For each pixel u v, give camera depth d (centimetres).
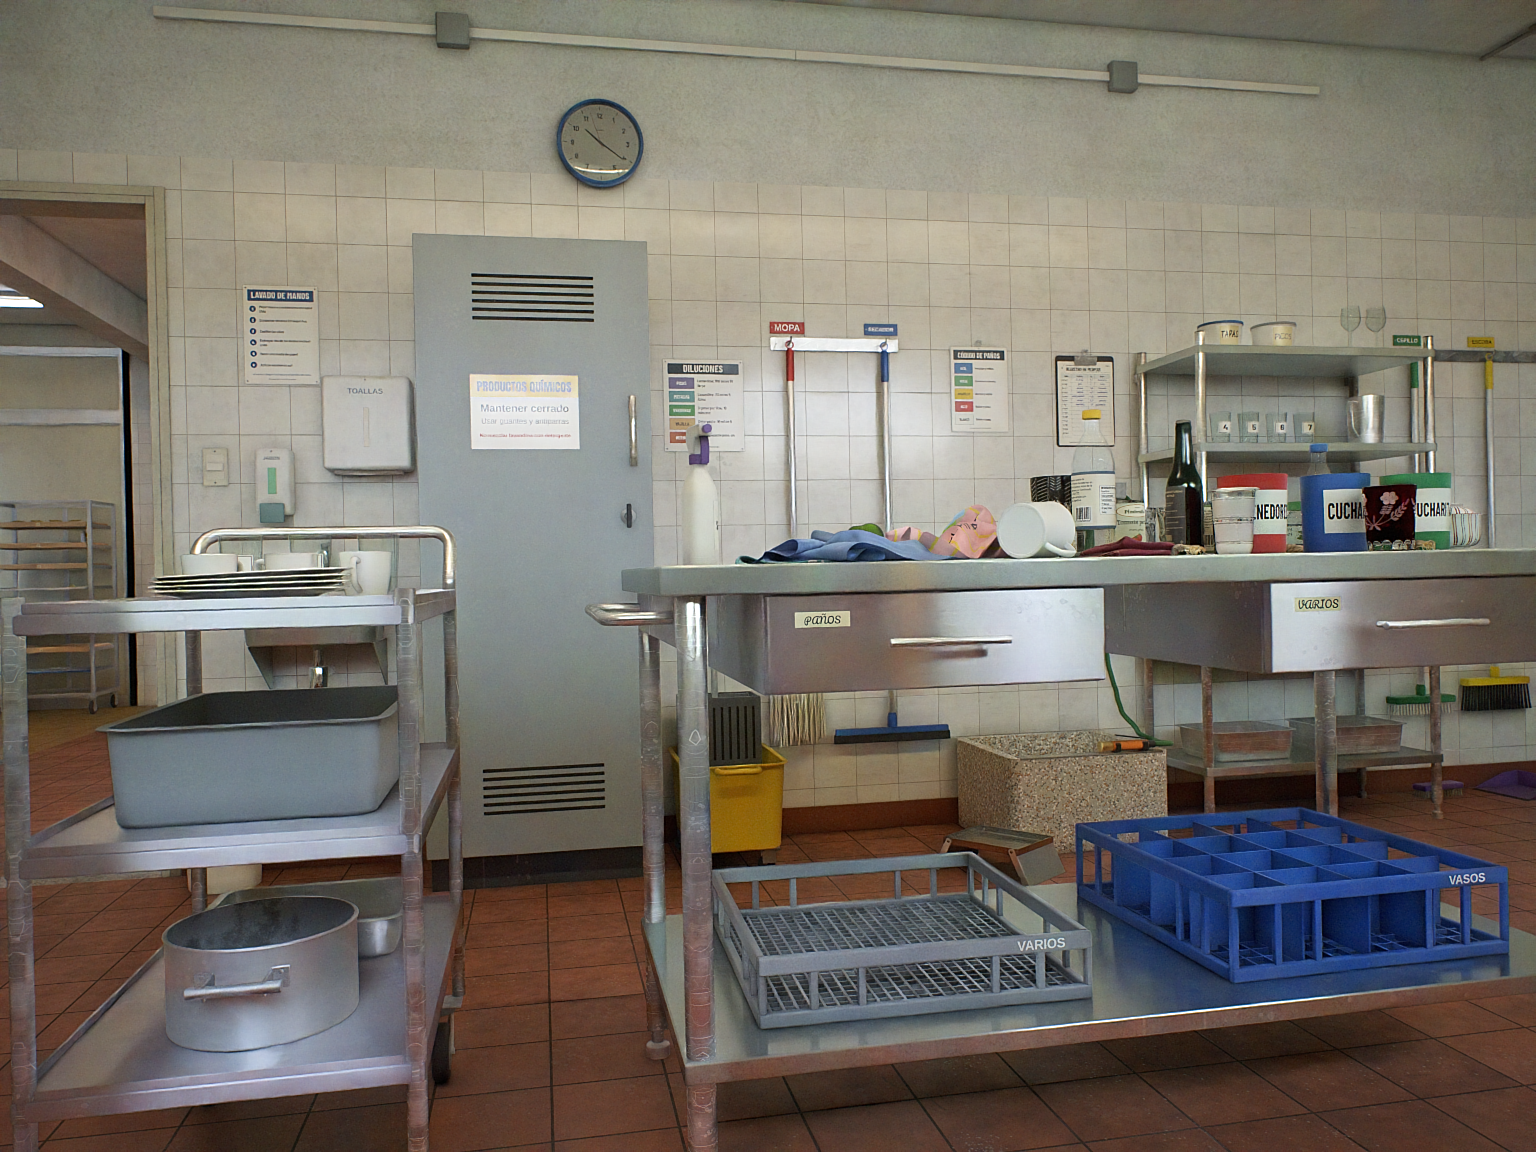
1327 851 204.4
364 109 359.9
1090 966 168.0
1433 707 388.9
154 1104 133.5
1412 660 168.6
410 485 362.6
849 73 390.9
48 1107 131.3
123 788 144.5
